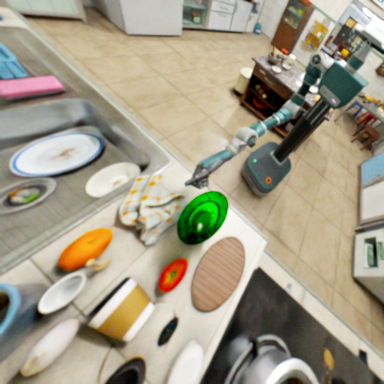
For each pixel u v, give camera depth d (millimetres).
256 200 1263
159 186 465
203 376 354
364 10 9257
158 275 376
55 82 511
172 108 1430
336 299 1091
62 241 342
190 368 294
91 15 1677
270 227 1183
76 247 323
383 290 1134
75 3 1427
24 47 558
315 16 3673
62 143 538
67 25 1451
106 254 359
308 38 3949
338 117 2880
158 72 1623
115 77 1351
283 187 1468
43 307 265
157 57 1757
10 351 246
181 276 371
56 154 514
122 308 300
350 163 2301
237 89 2029
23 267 302
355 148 2683
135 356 271
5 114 432
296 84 1556
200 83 1828
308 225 1345
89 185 480
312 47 3861
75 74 578
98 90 584
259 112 1868
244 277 449
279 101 1864
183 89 1641
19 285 254
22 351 257
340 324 564
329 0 3421
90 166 538
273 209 1284
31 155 482
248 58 2900
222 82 2046
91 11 1714
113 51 1516
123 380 242
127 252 375
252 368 338
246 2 3015
